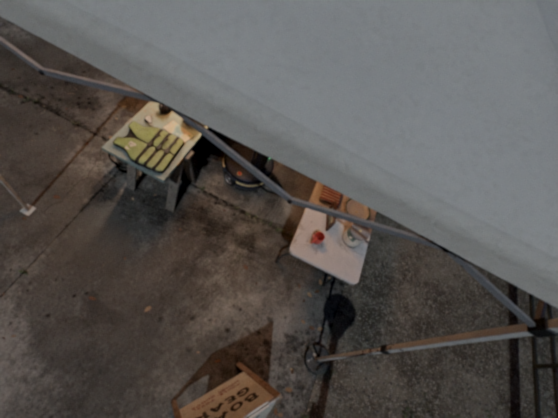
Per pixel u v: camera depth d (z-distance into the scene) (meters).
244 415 1.806
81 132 3.349
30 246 2.710
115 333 2.560
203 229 3.171
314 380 2.758
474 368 3.180
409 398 2.885
